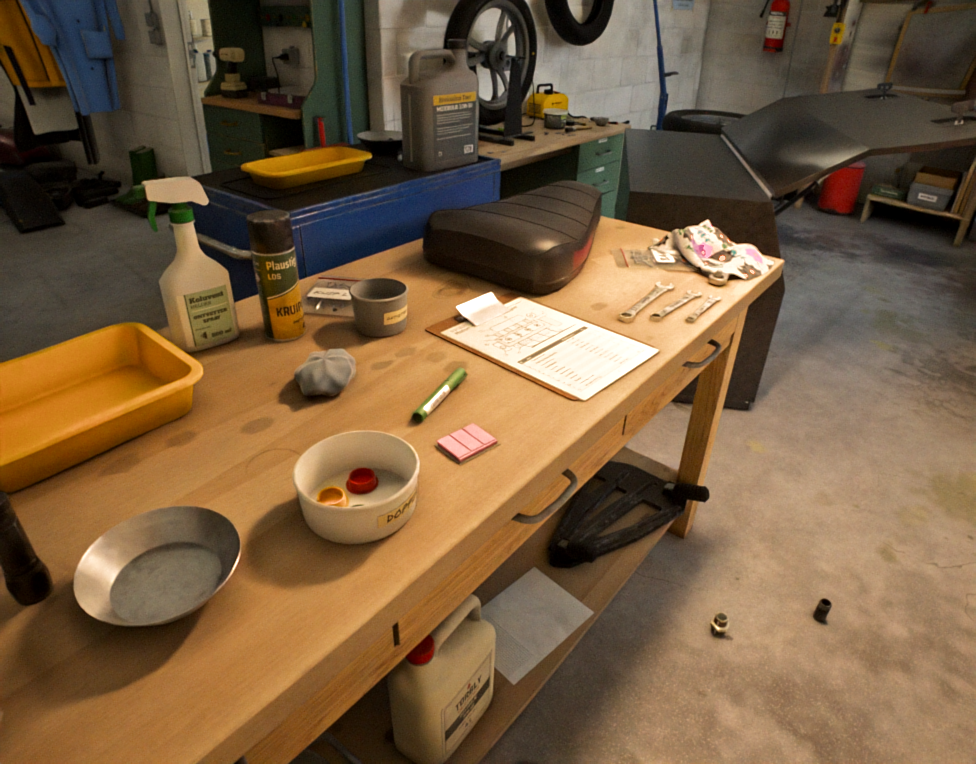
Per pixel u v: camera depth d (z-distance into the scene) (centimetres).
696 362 122.4
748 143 257.8
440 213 130.2
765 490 203.6
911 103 239.2
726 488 203.9
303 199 134.1
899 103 242.7
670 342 107.3
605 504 169.6
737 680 145.0
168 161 443.8
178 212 90.5
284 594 60.3
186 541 63.9
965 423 239.5
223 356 98.8
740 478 208.4
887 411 245.5
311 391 87.2
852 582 170.7
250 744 50.7
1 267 346.2
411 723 103.0
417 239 154.1
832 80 449.5
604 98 446.5
